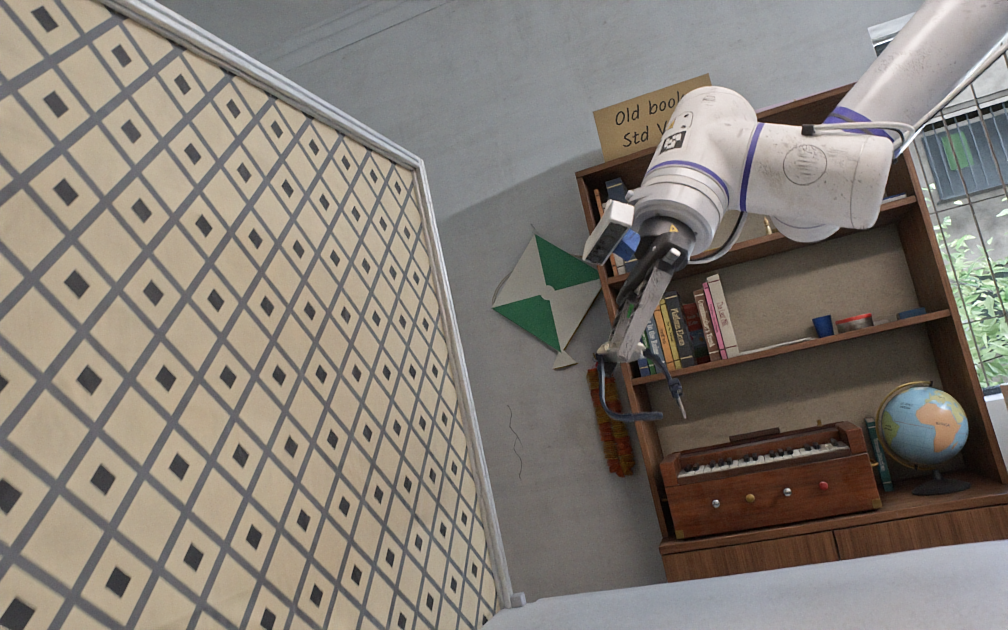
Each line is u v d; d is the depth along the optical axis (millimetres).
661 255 713
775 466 1783
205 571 608
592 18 2415
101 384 558
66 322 542
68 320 544
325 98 2765
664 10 2333
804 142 749
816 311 2116
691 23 2300
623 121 2081
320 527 768
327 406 835
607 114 2097
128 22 683
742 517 1802
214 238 725
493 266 2484
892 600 800
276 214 836
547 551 2359
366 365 939
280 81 887
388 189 1136
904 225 1966
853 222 751
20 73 557
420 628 904
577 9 2435
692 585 1043
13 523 467
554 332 2368
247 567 655
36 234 536
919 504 1671
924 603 770
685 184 761
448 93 2584
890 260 2056
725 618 870
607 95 2381
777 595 912
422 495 993
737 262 2164
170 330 640
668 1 2330
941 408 1712
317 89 2780
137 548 551
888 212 1857
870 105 847
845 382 2078
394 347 1023
